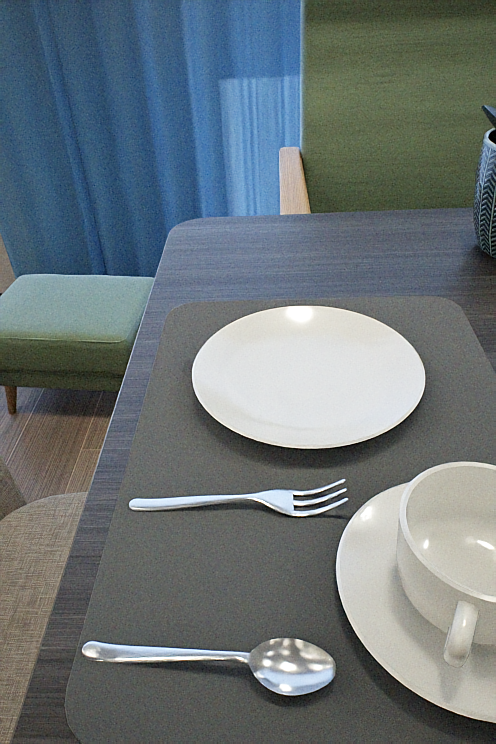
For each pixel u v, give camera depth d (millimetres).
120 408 478
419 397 435
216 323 568
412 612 311
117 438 449
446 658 261
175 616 325
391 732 273
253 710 284
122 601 334
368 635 294
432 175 1222
